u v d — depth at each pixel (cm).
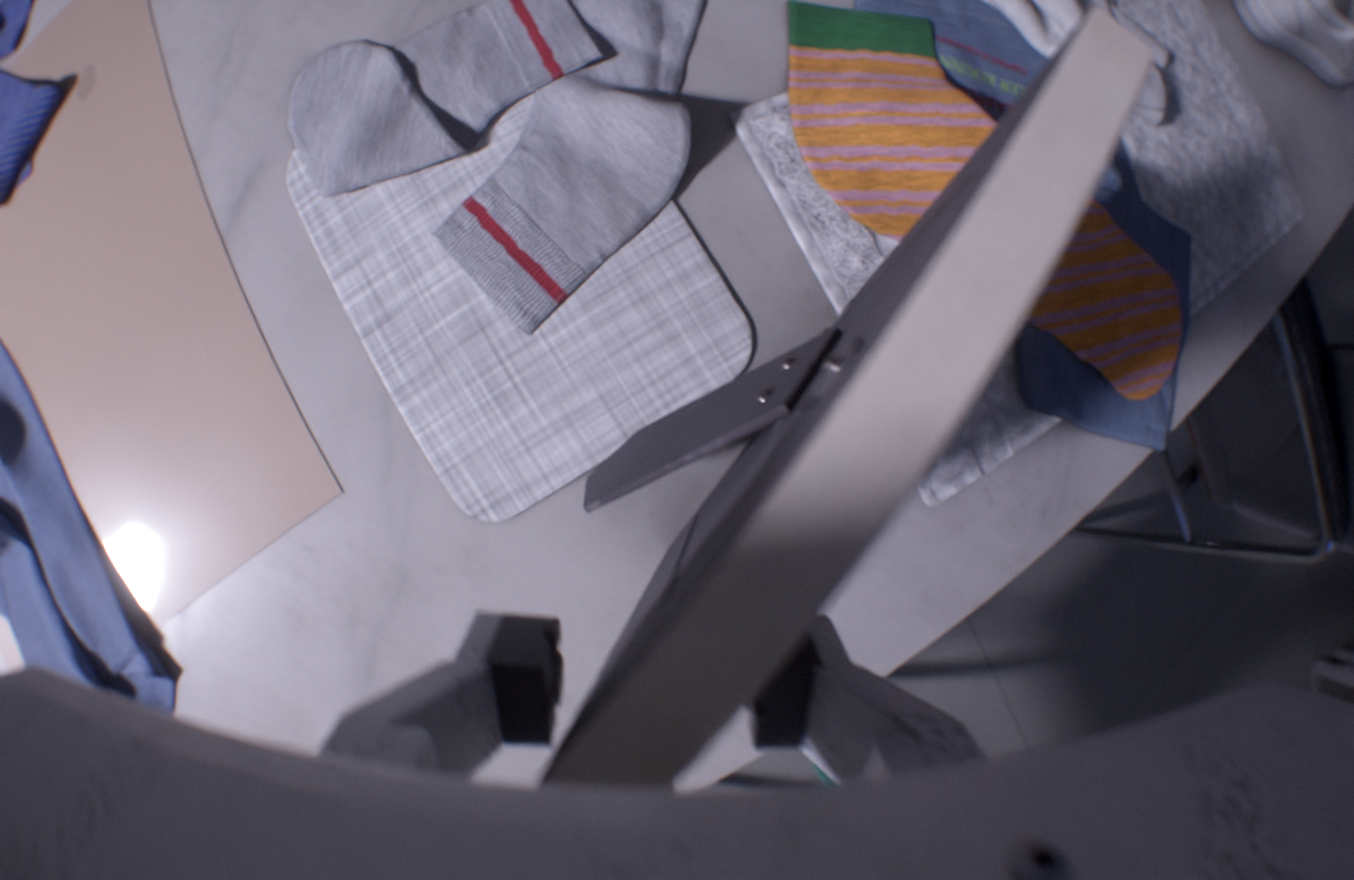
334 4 26.1
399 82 25.9
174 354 25.6
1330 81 33.5
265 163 26.0
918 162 27.8
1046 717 113.6
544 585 27.9
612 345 27.8
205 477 25.9
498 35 26.7
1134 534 86.1
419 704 7.0
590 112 26.5
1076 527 103.9
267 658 26.4
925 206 28.7
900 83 27.3
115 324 25.1
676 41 27.8
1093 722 115.3
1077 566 113.4
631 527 28.2
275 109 26.0
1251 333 32.3
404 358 26.9
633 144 26.9
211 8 25.2
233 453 26.1
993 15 28.6
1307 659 126.3
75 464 24.8
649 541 28.3
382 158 25.5
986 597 30.1
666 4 27.7
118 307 25.1
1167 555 116.4
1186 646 118.2
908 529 29.5
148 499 25.5
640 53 27.7
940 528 29.7
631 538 28.2
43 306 24.3
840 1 28.9
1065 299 28.4
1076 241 27.2
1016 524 30.2
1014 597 111.8
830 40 28.5
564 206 27.3
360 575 26.9
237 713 26.2
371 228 26.6
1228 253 31.5
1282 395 67.1
